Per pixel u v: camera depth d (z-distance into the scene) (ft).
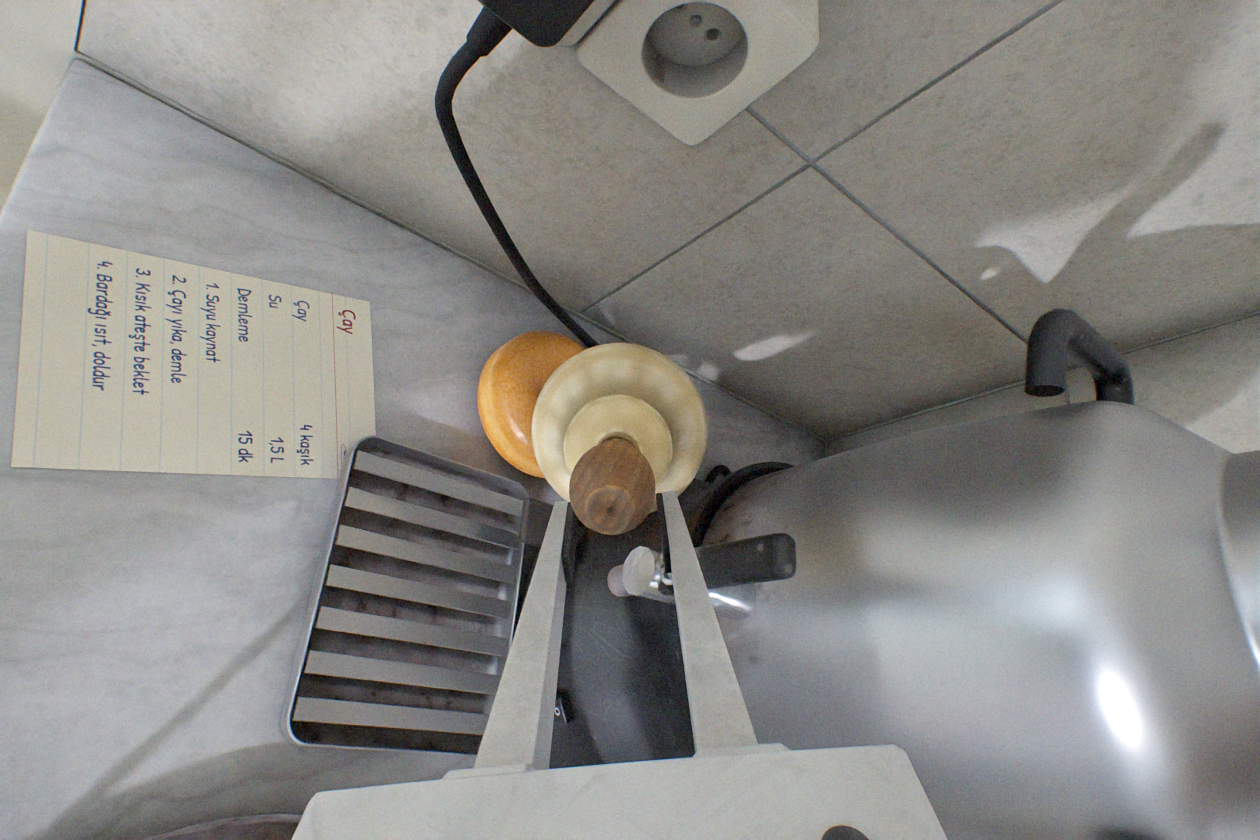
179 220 1.218
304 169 1.382
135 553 1.063
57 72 1.229
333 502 1.237
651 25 0.892
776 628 1.018
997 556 0.826
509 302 1.615
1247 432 1.512
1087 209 1.323
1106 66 1.070
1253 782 0.744
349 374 1.331
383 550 1.239
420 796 0.350
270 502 1.192
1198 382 1.600
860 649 0.916
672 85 0.982
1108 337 1.678
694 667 0.497
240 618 1.125
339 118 1.257
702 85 0.985
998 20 1.017
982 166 1.247
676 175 1.309
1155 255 1.422
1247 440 1.509
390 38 1.109
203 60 1.179
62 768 0.961
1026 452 0.881
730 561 0.867
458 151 1.022
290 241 1.328
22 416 1.023
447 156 1.313
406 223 1.495
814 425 2.209
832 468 1.116
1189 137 1.173
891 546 0.920
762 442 2.083
